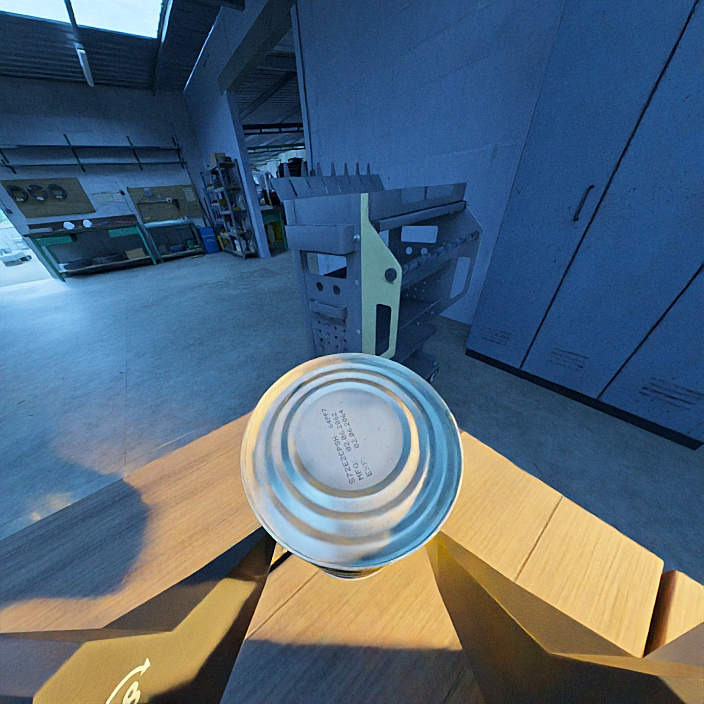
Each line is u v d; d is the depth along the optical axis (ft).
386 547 0.200
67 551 0.668
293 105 23.760
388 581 0.564
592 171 2.993
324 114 7.889
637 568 0.548
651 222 2.799
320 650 0.486
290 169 30.081
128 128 15.998
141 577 0.607
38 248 14.564
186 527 0.694
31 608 0.575
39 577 0.624
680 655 0.357
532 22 3.880
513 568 0.565
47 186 14.917
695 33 2.210
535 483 0.716
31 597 0.592
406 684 0.445
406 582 0.560
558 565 0.563
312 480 0.241
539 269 3.788
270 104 22.458
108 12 9.614
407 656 0.471
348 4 5.971
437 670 0.455
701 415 3.073
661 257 2.840
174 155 17.809
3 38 10.262
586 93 2.803
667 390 3.211
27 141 14.009
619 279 3.168
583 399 4.138
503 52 4.257
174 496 0.771
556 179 3.262
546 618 0.176
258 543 0.279
